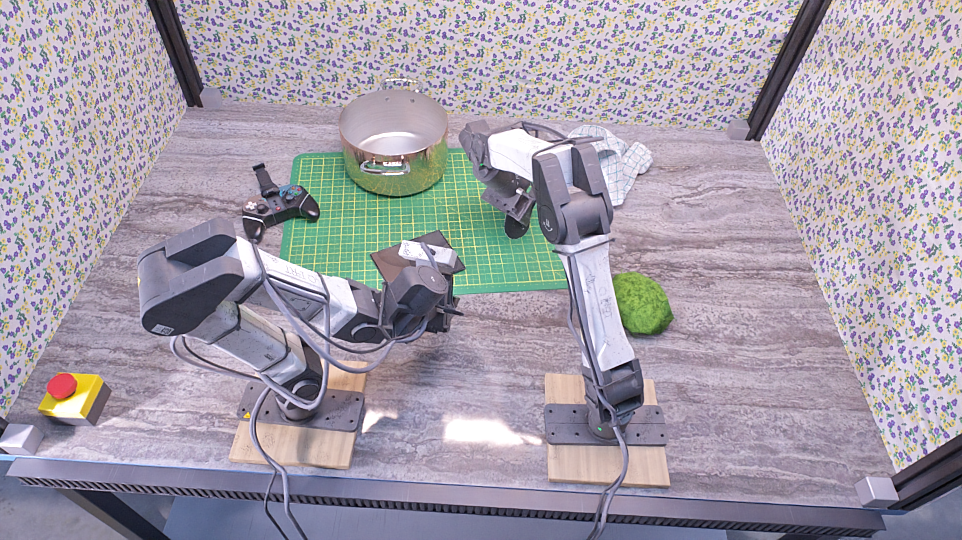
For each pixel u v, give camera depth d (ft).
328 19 4.417
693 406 3.357
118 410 3.211
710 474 3.109
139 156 4.275
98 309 3.623
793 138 4.404
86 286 3.730
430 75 4.742
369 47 4.578
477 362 3.487
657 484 3.015
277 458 3.027
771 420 3.319
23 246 3.219
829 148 3.940
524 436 3.205
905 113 3.245
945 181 2.937
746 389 3.438
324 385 2.524
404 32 4.468
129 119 4.124
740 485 3.077
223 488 2.979
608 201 2.732
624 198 4.343
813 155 4.125
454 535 4.949
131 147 4.169
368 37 4.514
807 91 4.249
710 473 3.112
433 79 4.769
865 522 2.988
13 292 3.167
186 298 2.092
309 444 3.080
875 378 3.359
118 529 4.156
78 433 3.120
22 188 3.186
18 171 3.150
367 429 3.197
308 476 3.035
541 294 3.825
